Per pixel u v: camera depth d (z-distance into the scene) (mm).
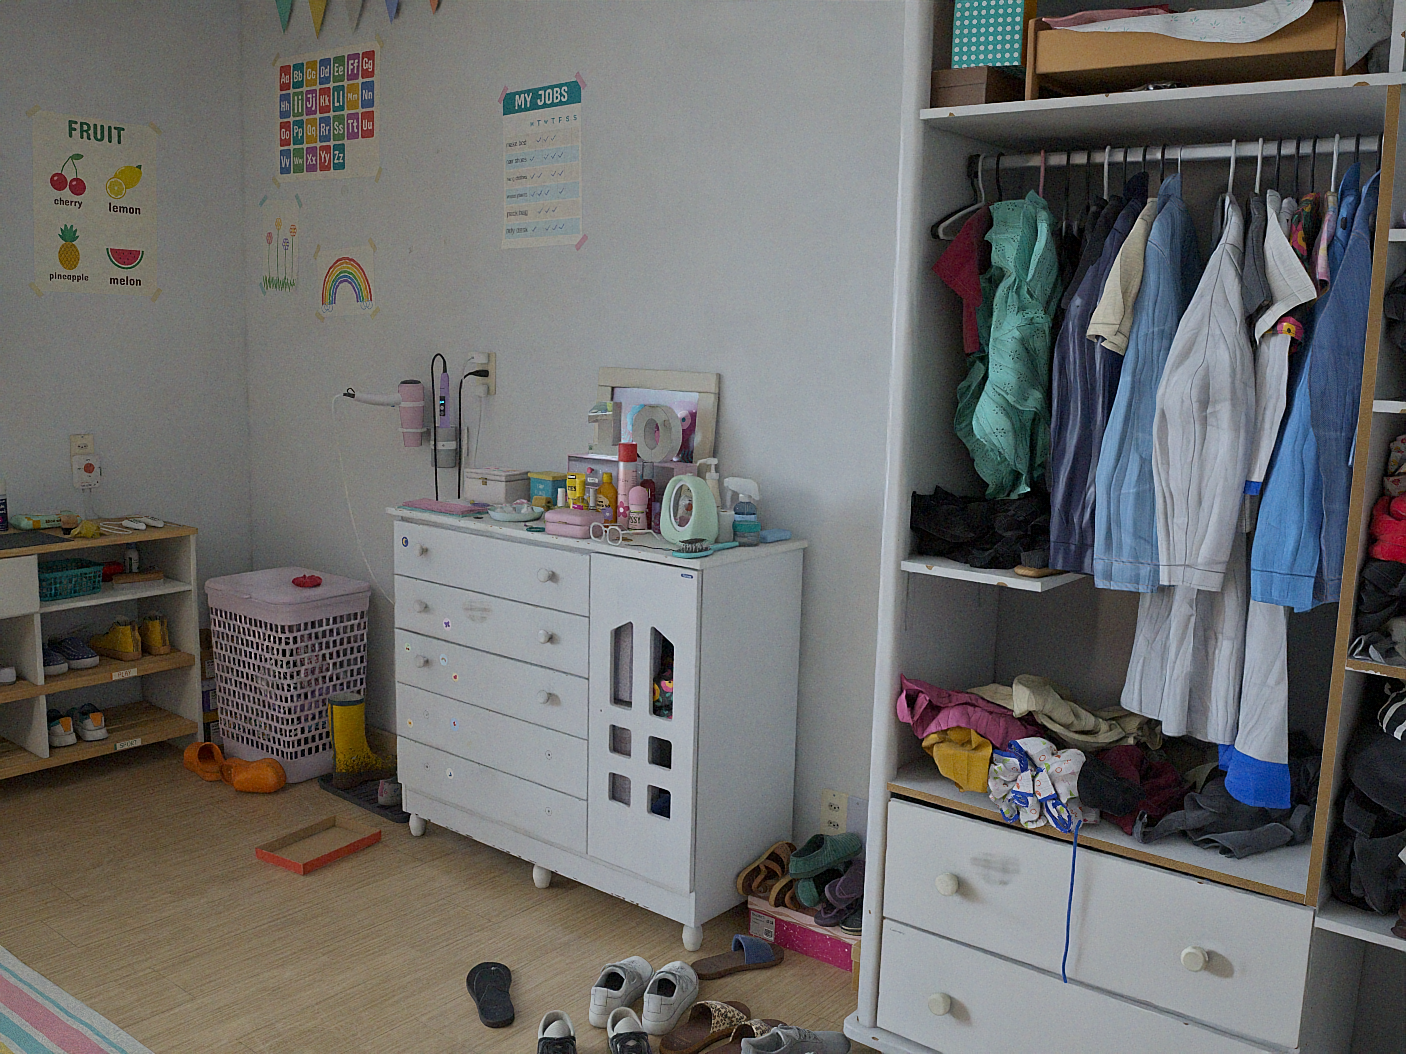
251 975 2711
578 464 3309
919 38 2151
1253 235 1914
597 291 3352
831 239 2885
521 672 3086
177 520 4297
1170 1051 2060
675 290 3186
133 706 4169
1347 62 1798
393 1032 2512
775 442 3044
